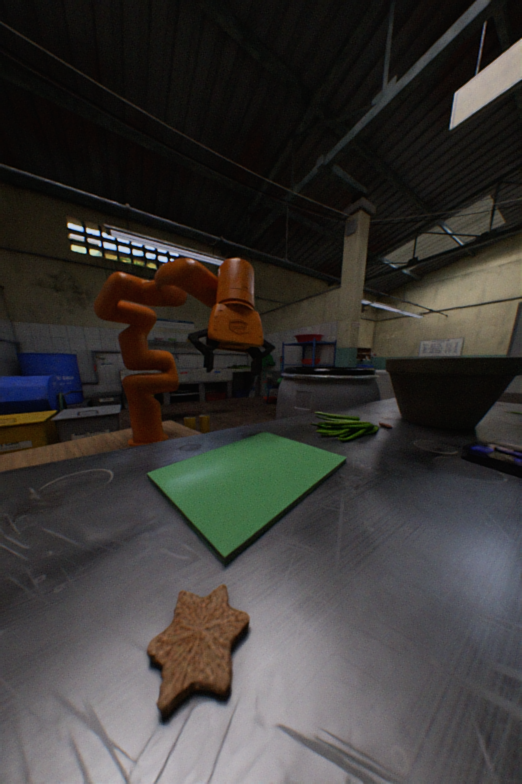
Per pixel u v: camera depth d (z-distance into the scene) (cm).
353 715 9.0
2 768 7.8
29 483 26.1
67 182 277.5
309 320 325.2
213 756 8.0
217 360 459.1
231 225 373.2
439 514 20.8
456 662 10.5
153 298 54.5
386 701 9.3
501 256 496.5
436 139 270.1
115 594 13.6
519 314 342.5
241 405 364.5
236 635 11.1
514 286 485.1
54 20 162.7
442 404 45.1
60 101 198.5
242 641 11.3
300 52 189.8
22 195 275.5
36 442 126.5
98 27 167.4
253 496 22.3
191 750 8.2
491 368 38.9
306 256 483.8
